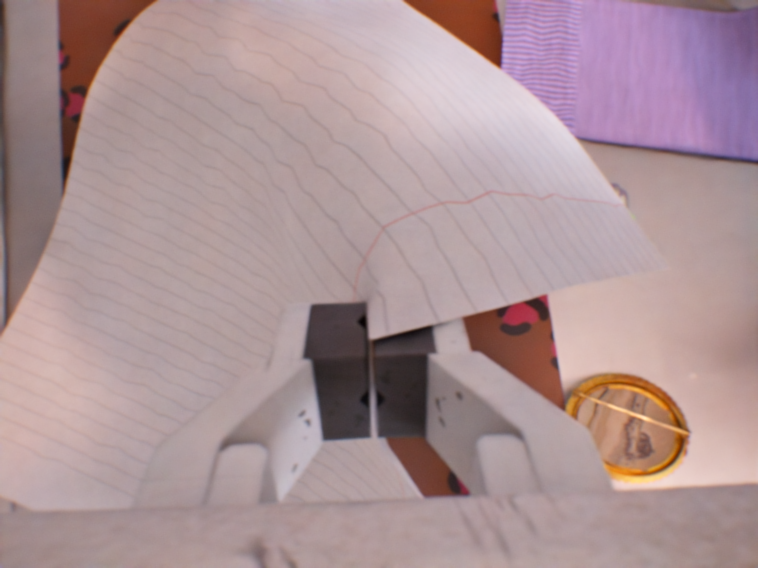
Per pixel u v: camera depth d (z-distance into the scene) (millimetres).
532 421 64
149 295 216
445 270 91
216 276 199
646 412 202
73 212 224
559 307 211
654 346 207
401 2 220
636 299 210
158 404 214
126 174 208
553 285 101
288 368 76
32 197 231
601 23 223
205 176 177
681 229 213
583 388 204
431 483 205
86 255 223
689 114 215
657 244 212
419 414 85
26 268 227
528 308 211
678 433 201
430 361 77
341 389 82
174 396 213
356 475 182
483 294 90
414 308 85
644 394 203
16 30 243
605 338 209
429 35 193
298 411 78
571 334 210
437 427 82
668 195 215
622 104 217
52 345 220
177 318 213
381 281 91
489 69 184
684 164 216
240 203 168
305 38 149
